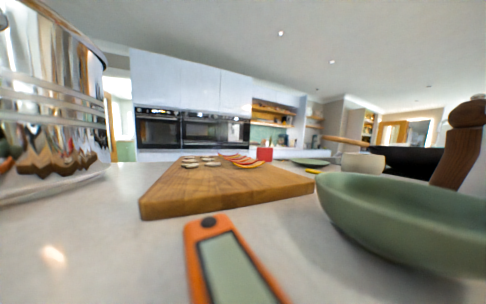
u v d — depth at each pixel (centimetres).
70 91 14.8
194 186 15.2
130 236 9.2
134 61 142.3
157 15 124.4
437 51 144.9
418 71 189.2
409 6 100.4
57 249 7.4
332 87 279.1
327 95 328.3
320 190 10.0
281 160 53.7
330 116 355.6
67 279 5.8
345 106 324.9
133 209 12.9
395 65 181.8
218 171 23.2
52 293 5.2
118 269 6.7
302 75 238.9
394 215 5.5
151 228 10.3
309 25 131.2
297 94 327.0
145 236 9.3
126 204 13.8
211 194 13.2
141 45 167.9
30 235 8.2
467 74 180.7
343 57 177.5
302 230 10.9
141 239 9.0
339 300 5.7
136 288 5.8
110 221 10.7
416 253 5.2
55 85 13.2
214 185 15.9
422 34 125.2
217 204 13.3
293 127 309.6
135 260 7.3
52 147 13.3
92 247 7.9
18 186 11.1
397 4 100.2
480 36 116.9
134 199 15.0
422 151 30.5
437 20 108.3
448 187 19.4
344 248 8.8
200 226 8.5
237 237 7.6
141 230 9.9
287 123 302.2
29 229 8.8
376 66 189.6
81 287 5.6
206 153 198.9
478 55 141.5
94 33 143.8
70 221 10.2
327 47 161.3
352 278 6.7
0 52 9.5
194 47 174.0
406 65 178.7
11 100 10.4
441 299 5.4
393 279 6.5
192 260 6.0
